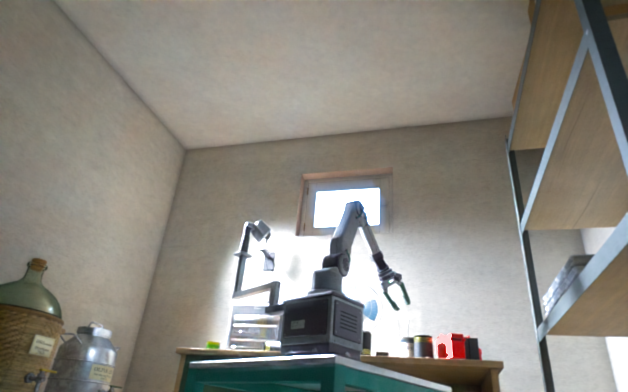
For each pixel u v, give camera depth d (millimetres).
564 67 1447
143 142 2791
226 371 1135
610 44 826
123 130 2615
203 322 2552
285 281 2533
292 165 2924
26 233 1955
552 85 1522
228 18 2181
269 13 2134
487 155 2561
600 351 1947
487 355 2063
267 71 2483
